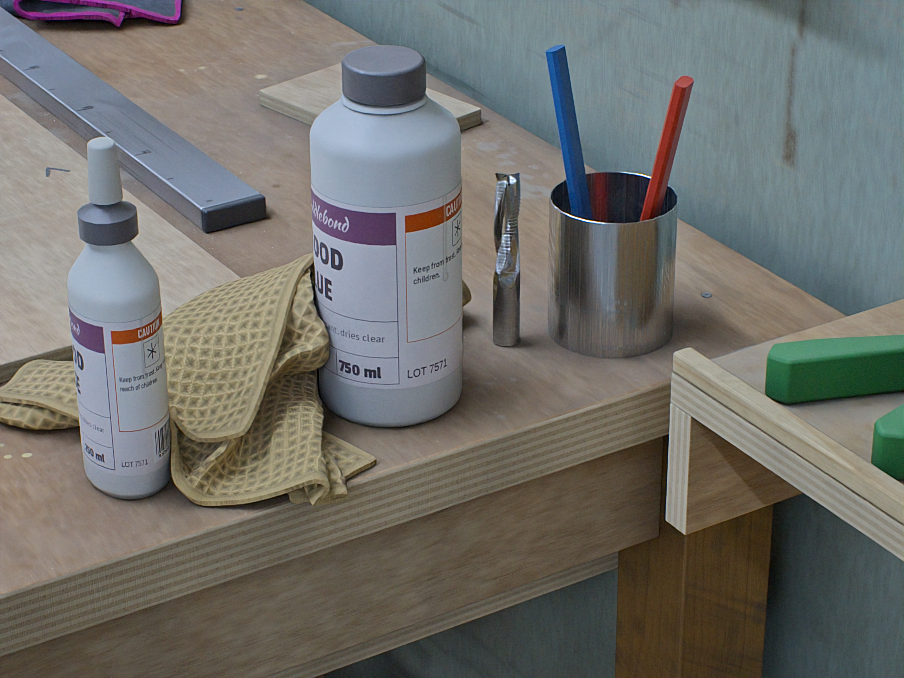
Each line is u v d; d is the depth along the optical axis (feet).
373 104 3.870
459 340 4.102
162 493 3.897
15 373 4.258
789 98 4.568
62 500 3.879
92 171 3.669
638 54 4.984
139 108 5.324
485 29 5.512
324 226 3.953
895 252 4.406
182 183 4.935
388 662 6.933
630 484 4.604
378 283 3.945
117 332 3.722
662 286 4.291
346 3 6.095
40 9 5.939
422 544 4.366
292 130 5.335
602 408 4.173
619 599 4.916
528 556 4.530
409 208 3.887
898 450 3.497
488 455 4.069
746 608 4.813
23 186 4.961
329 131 3.890
